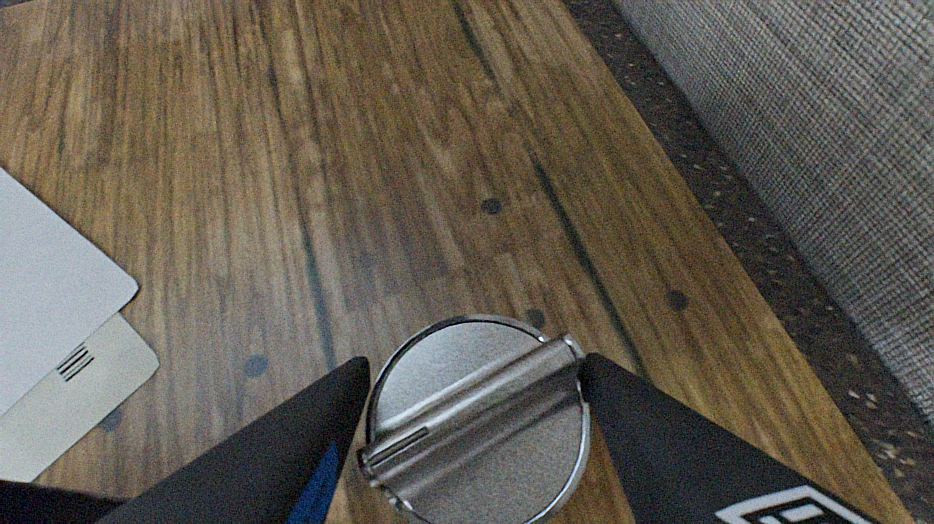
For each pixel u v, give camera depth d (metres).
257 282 0.162
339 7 0.225
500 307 0.154
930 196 0.117
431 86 0.199
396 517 0.128
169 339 0.155
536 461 0.120
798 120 0.147
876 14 0.116
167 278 0.165
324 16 0.223
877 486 0.126
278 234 0.170
